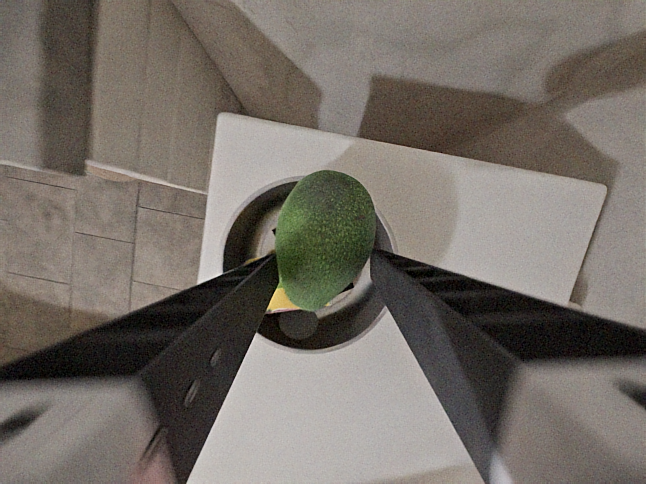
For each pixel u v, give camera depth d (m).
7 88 0.264
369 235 0.105
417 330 0.067
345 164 0.299
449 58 0.429
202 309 0.059
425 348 0.062
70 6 0.277
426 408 0.342
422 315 0.062
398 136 0.800
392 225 0.308
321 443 0.354
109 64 0.330
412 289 0.069
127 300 1.251
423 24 0.372
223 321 0.061
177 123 0.485
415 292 0.067
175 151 0.495
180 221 1.187
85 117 0.315
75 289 1.251
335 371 0.338
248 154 0.300
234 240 0.258
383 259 0.102
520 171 0.296
